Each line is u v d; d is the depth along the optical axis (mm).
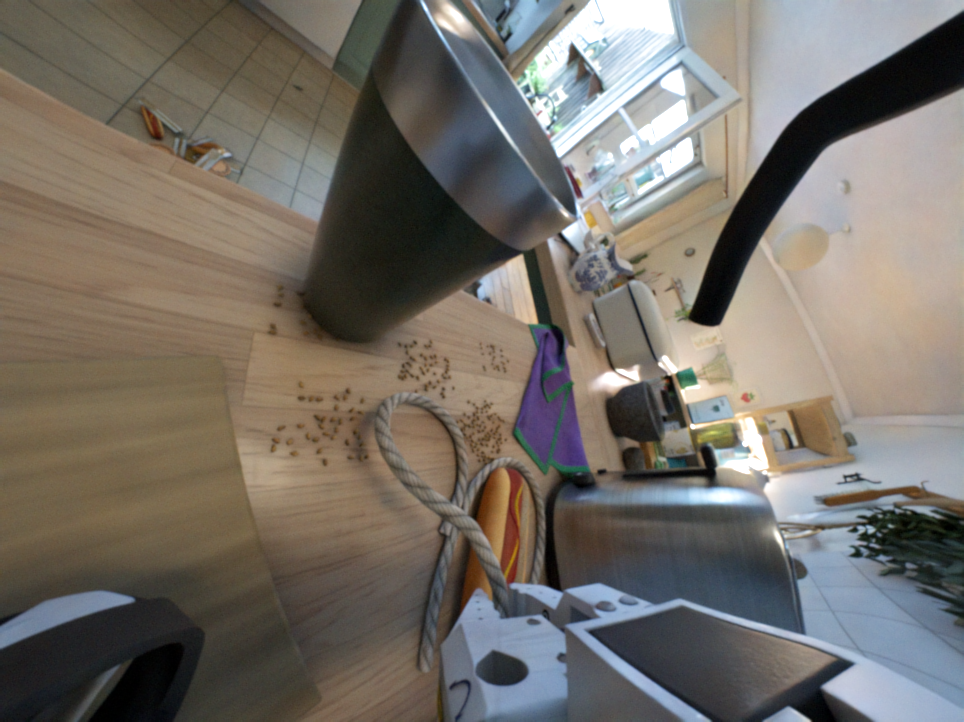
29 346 64
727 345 3342
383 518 145
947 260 994
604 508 218
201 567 75
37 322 66
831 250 1901
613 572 193
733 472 214
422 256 91
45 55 538
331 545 122
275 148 1030
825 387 2561
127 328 87
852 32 1007
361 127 68
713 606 146
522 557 180
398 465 115
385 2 1143
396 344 191
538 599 101
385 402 146
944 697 226
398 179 70
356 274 106
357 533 132
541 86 4092
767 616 126
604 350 659
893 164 1070
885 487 721
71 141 81
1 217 66
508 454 248
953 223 933
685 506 181
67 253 75
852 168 1329
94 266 81
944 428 1145
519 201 70
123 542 61
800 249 1728
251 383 118
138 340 89
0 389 52
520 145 117
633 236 3625
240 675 69
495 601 110
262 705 69
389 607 130
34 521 50
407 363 191
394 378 181
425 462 178
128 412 73
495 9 1516
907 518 367
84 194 82
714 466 206
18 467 51
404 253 91
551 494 268
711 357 3458
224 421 95
